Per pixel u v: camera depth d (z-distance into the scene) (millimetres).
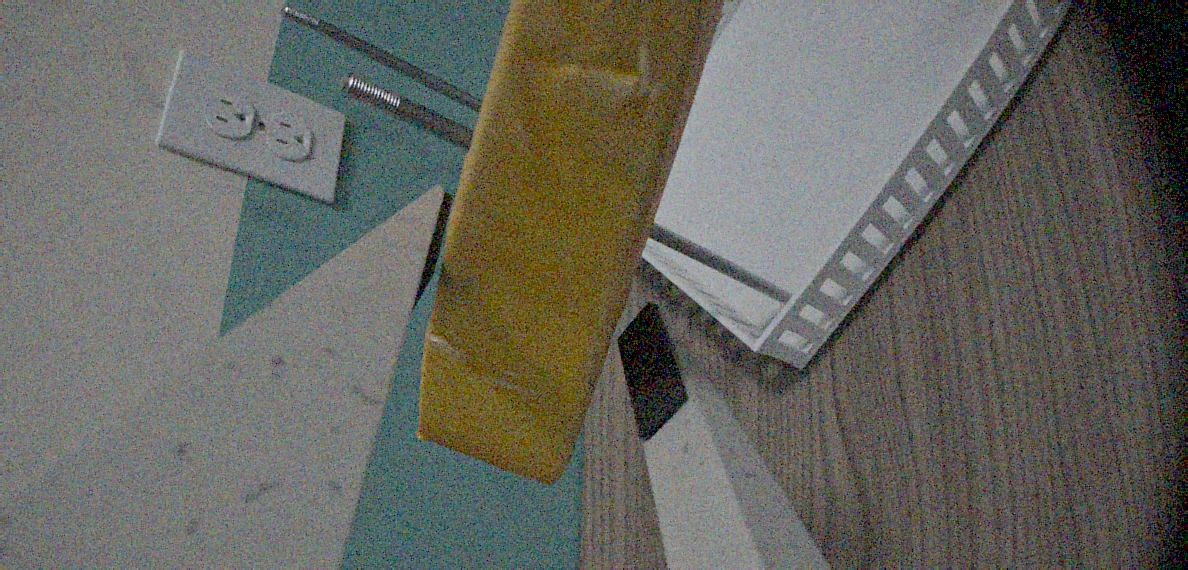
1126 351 248
